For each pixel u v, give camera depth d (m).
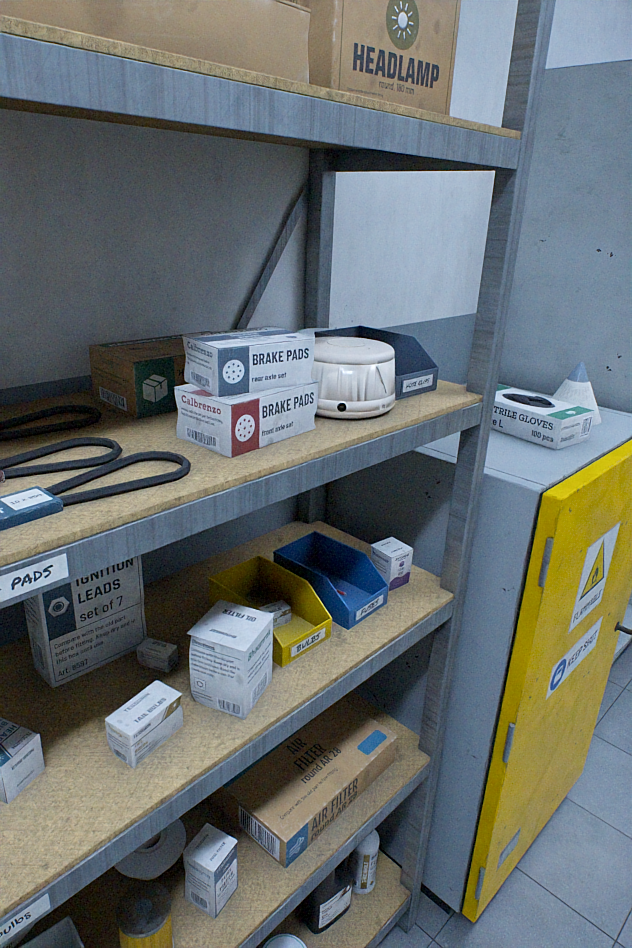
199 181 0.968
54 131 0.801
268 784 1.111
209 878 0.935
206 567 1.172
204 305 1.040
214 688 0.826
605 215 1.452
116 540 0.566
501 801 1.299
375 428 0.815
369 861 1.371
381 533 1.325
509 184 0.872
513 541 1.110
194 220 0.981
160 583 1.117
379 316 1.375
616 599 1.507
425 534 1.243
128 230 0.909
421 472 1.212
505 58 1.429
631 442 1.305
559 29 1.551
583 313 1.540
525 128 0.842
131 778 0.739
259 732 0.815
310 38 0.706
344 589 1.114
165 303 0.987
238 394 0.712
